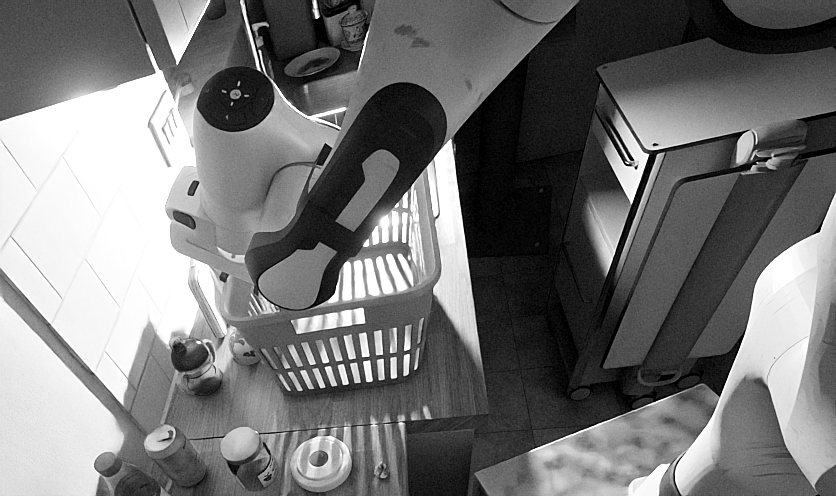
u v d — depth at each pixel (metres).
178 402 0.941
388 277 0.968
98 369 0.750
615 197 1.370
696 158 1.044
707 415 0.718
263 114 0.416
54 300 0.666
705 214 1.053
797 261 0.387
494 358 1.946
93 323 0.744
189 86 1.230
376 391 0.830
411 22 0.281
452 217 1.020
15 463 0.600
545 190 2.378
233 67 0.424
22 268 0.614
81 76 0.404
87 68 0.399
